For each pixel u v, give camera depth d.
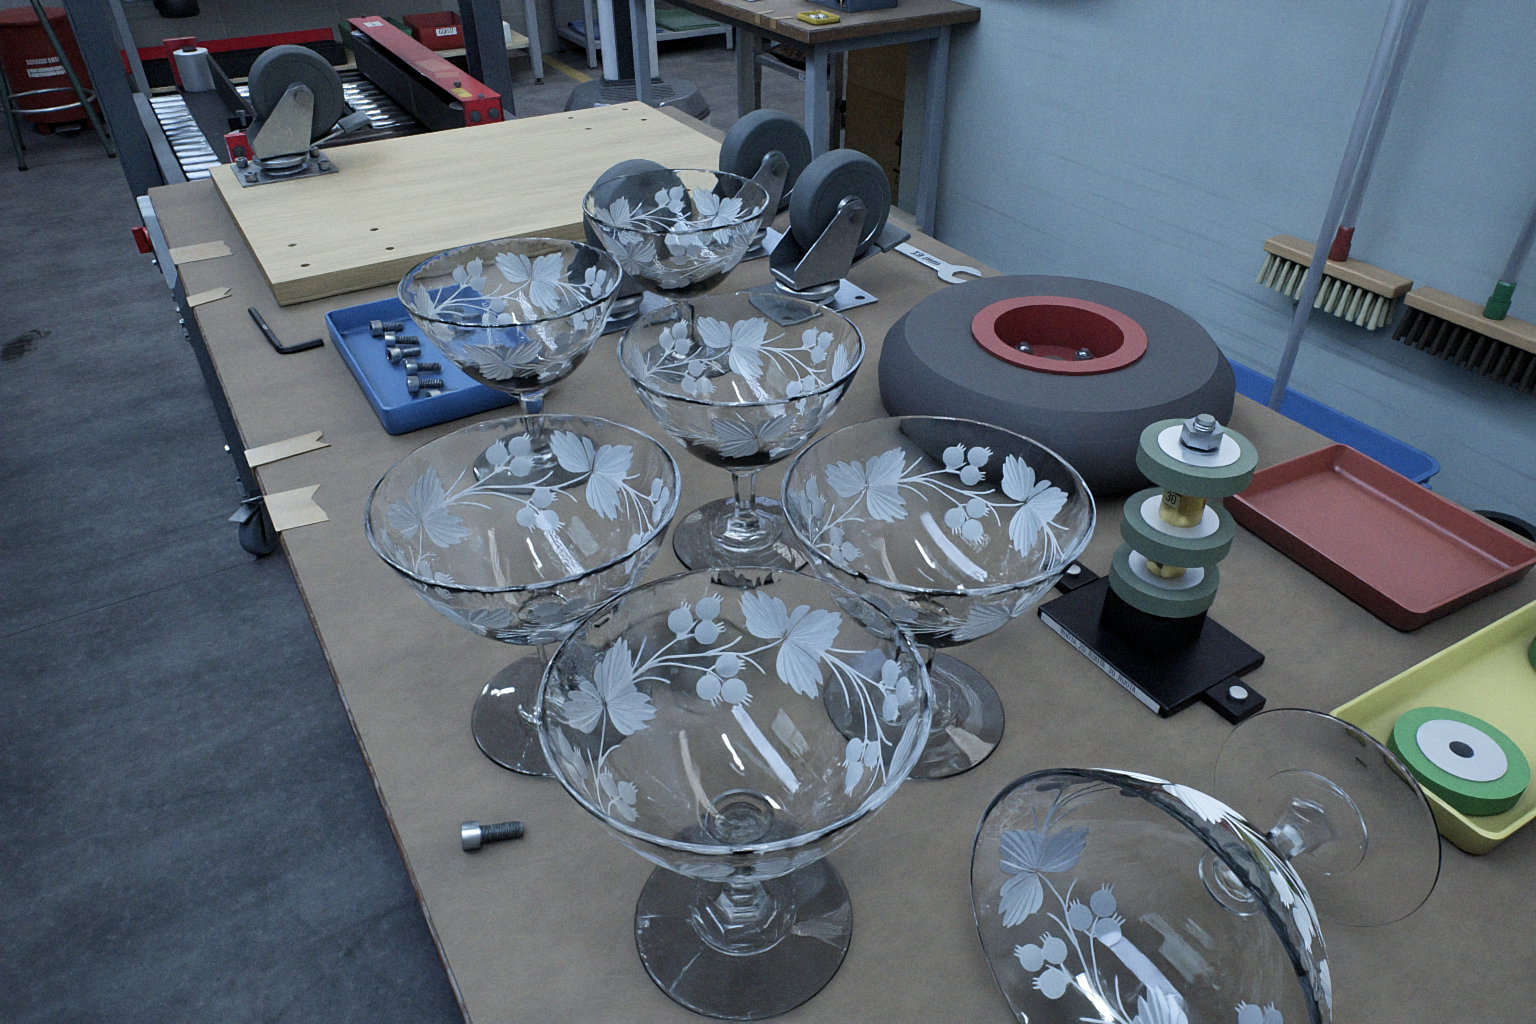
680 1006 0.435
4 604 1.950
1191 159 2.282
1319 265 1.838
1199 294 2.372
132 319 2.936
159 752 1.660
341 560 0.677
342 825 1.546
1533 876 0.485
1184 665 0.587
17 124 4.145
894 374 0.763
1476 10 1.732
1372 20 1.876
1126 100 2.380
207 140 2.027
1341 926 0.465
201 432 2.445
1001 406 0.700
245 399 0.847
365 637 0.618
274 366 0.892
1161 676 0.580
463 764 0.540
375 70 2.332
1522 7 1.676
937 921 0.467
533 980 0.445
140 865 1.491
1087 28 2.411
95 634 1.883
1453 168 1.836
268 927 1.412
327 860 1.498
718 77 5.133
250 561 2.054
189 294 1.012
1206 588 0.569
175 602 1.954
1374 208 1.976
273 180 1.201
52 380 2.650
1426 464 1.909
